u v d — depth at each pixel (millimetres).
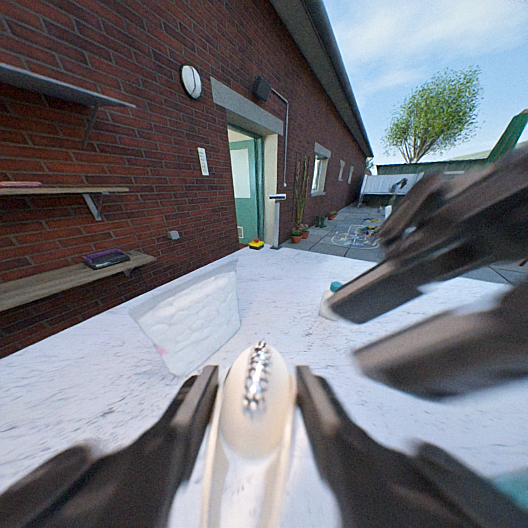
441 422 291
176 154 1258
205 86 1300
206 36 1213
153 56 1005
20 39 666
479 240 59
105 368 385
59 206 860
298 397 84
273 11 1643
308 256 980
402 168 7861
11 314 826
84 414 307
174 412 63
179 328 310
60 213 869
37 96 728
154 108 1075
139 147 1065
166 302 296
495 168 68
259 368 71
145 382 356
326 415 59
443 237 61
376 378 53
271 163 2440
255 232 3045
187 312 311
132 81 959
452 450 260
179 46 1097
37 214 811
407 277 68
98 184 957
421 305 572
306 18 1748
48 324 941
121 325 505
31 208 792
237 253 1038
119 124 962
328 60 2338
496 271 2144
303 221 3990
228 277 391
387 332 469
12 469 248
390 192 7433
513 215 52
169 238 1386
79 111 833
